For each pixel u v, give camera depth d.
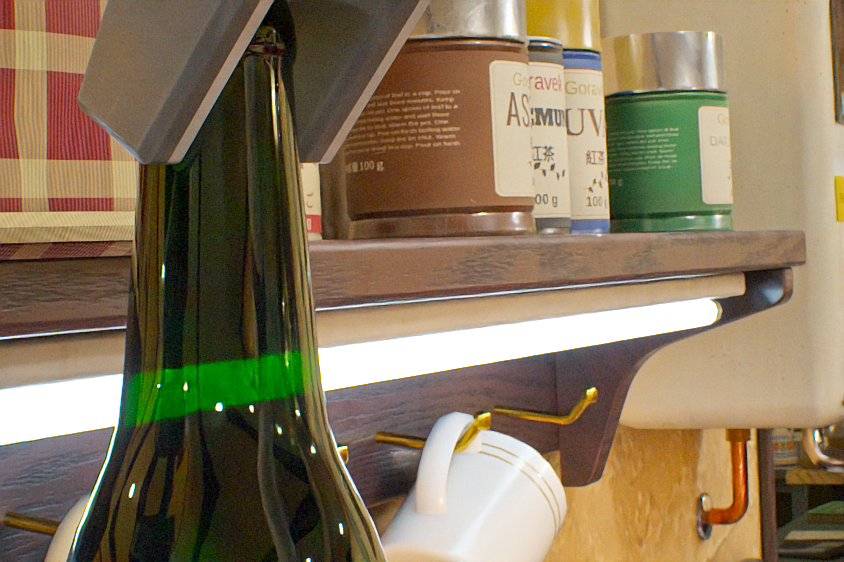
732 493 1.420
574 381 1.121
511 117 0.748
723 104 1.048
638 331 0.904
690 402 1.212
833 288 1.174
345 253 0.581
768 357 1.186
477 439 0.906
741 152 1.190
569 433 1.124
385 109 0.740
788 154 1.176
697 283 0.958
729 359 1.199
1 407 0.471
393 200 0.740
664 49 1.028
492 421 1.042
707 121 1.036
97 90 0.294
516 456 0.907
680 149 1.029
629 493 1.288
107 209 0.442
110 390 0.514
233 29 0.280
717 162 1.040
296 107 0.320
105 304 0.466
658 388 1.222
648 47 1.029
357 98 0.319
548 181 0.871
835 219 1.178
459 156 0.735
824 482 2.695
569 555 1.185
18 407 0.477
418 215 0.737
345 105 0.318
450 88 0.734
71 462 0.695
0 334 0.430
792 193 1.175
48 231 0.420
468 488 0.884
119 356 0.502
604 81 1.048
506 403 1.061
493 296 0.728
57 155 0.430
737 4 1.188
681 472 1.391
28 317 0.438
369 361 0.651
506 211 0.747
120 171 0.447
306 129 0.319
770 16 1.178
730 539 1.498
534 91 0.866
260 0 0.280
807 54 1.169
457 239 0.658
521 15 0.760
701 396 1.209
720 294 0.995
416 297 0.626
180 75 0.283
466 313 0.703
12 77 0.418
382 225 0.744
